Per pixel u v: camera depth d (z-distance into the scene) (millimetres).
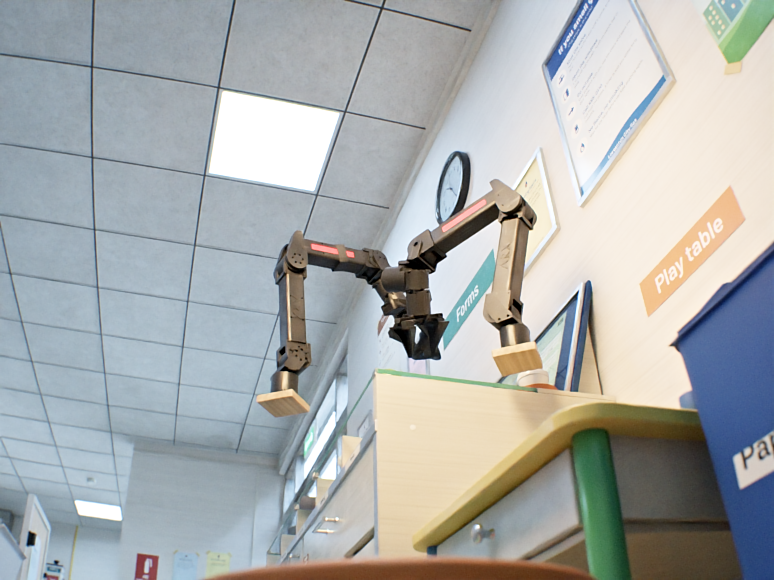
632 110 1638
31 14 2702
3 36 2776
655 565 854
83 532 8878
